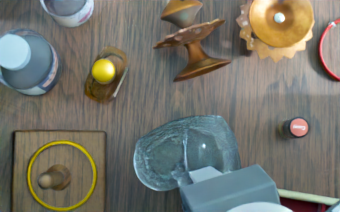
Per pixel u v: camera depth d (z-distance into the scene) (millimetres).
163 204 937
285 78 953
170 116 950
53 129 950
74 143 926
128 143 946
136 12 966
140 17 965
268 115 948
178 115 950
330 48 957
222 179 717
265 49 915
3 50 786
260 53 915
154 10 966
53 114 952
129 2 968
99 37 963
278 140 944
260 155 942
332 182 937
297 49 916
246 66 956
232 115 949
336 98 950
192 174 820
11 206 926
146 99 953
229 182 708
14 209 924
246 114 949
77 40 963
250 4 924
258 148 943
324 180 938
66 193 925
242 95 952
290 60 956
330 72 939
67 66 959
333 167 939
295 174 939
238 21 922
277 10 897
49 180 813
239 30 962
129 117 950
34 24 966
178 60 958
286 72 954
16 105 954
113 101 953
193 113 950
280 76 954
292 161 941
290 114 948
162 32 963
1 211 939
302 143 943
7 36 788
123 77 925
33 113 953
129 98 953
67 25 929
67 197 925
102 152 931
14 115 953
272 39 883
